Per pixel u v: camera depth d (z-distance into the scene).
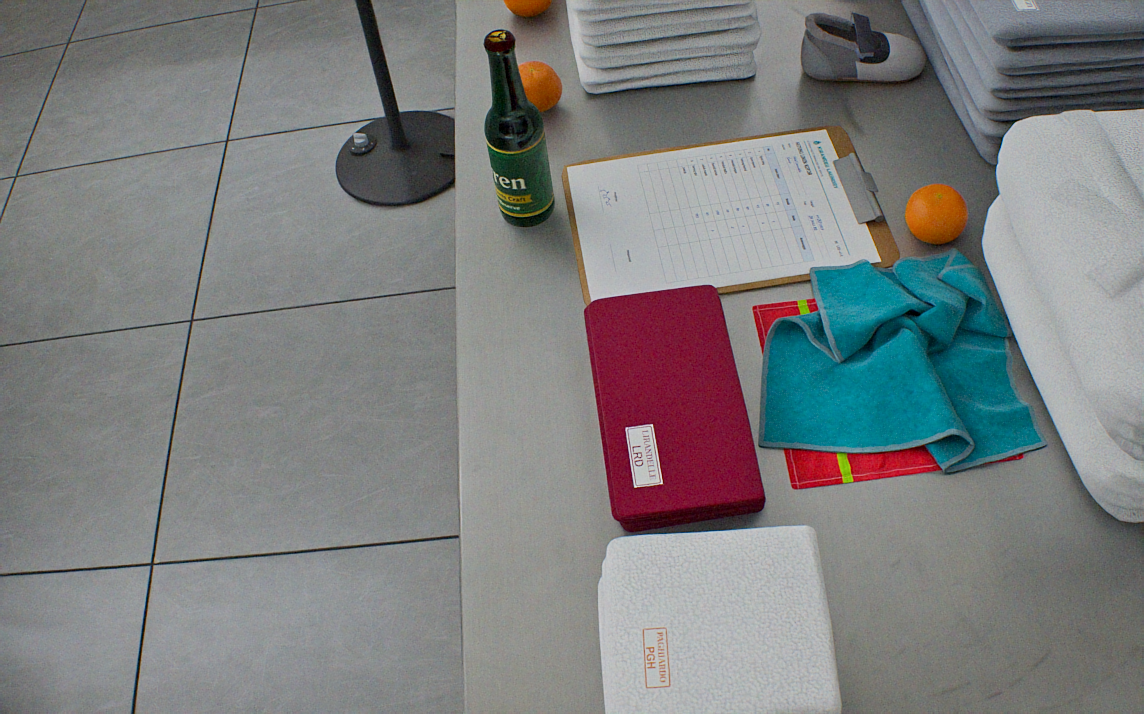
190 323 2.440
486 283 1.188
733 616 0.778
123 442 2.251
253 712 1.861
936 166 1.235
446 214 2.570
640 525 0.981
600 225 1.219
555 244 1.213
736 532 0.824
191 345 2.398
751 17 1.306
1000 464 0.991
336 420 2.235
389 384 2.279
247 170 2.742
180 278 2.531
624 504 0.969
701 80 1.352
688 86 1.359
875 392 1.033
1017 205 0.995
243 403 2.284
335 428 2.223
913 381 1.029
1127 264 0.896
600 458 1.039
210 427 2.254
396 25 3.065
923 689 0.869
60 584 2.050
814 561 0.801
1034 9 1.098
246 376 2.328
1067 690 0.852
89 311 2.497
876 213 1.180
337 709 1.854
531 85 1.313
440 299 2.409
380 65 2.474
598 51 1.323
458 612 1.950
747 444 0.994
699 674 0.753
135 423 2.279
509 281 1.186
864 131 1.281
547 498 1.018
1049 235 0.947
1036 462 0.988
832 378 1.065
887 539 0.957
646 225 1.212
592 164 1.281
